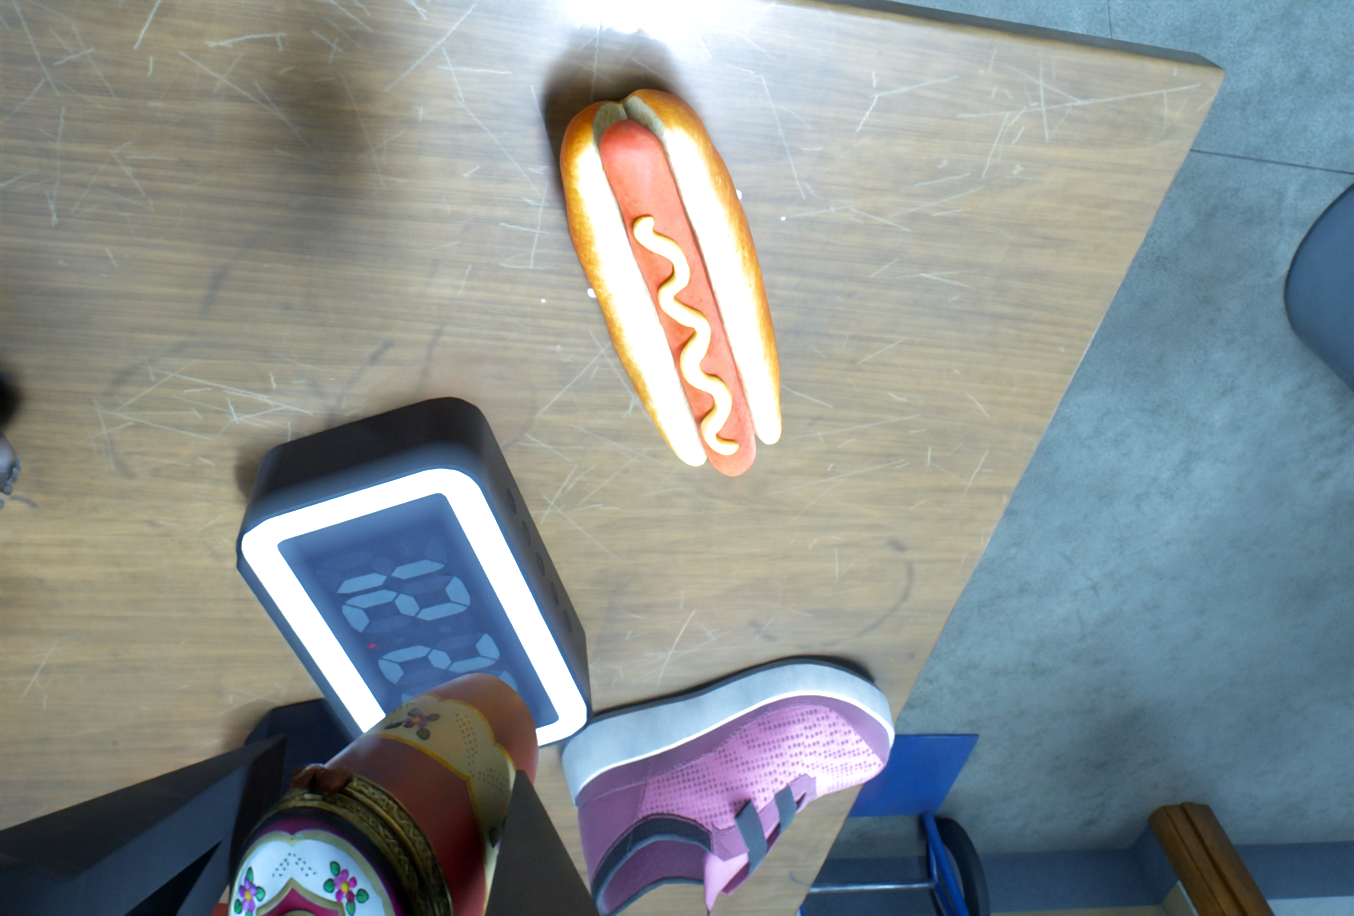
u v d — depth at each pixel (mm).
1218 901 1895
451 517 331
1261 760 2028
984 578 1654
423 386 345
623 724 429
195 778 147
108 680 387
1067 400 1498
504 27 293
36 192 296
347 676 358
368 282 325
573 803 464
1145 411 1532
